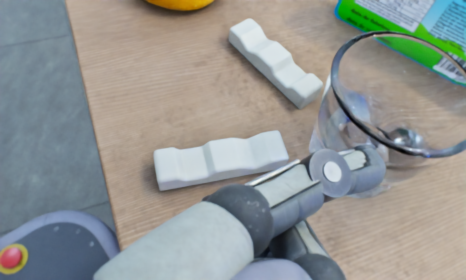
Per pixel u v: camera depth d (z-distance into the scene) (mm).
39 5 1274
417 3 255
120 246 190
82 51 253
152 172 213
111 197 202
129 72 248
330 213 212
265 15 292
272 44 257
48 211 916
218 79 253
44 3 1282
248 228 86
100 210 932
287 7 300
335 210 213
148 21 275
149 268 71
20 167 966
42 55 1164
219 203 89
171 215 201
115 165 212
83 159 998
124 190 205
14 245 633
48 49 1179
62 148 1008
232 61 263
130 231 194
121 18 273
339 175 104
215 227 80
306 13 299
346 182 104
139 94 240
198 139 227
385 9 271
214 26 280
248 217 87
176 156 205
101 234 662
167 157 203
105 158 214
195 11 286
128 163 214
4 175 951
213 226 81
